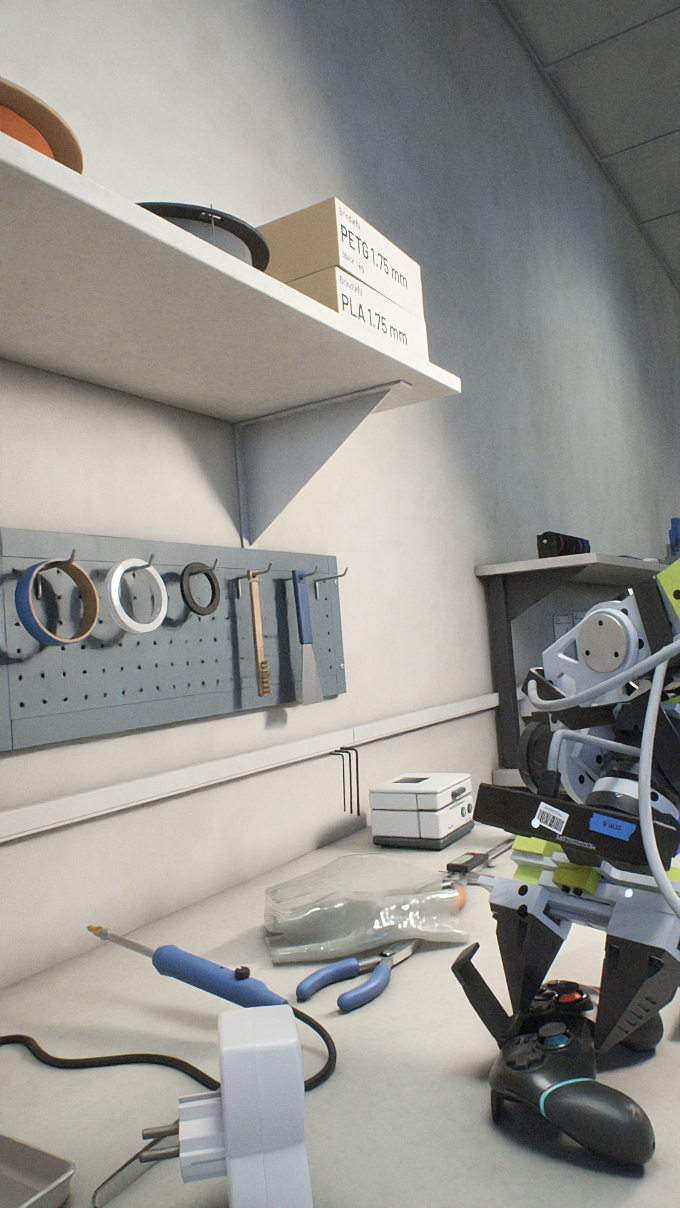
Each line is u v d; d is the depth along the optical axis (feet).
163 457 3.235
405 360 3.001
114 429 3.034
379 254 3.122
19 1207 1.367
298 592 3.656
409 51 5.516
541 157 7.841
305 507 4.027
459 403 5.708
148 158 3.311
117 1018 2.196
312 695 3.658
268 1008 1.414
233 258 2.201
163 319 2.437
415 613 4.893
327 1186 1.454
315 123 4.419
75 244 1.961
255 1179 1.276
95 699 2.787
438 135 5.805
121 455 3.052
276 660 3.641
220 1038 1.316
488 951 2.465
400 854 3.642
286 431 3.514
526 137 7.504
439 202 5.718
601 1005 1.649
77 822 2.747
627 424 9.845
